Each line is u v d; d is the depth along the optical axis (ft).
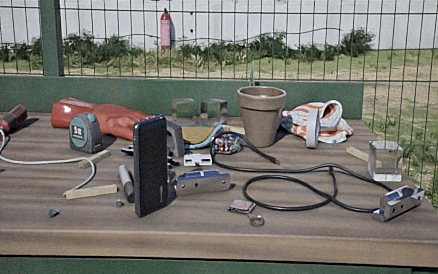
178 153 3.617
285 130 4.271
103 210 2.824
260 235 2.589
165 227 2.645
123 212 2.802
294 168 3.455
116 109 4.246
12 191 3.054
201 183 3.000
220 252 2.611
